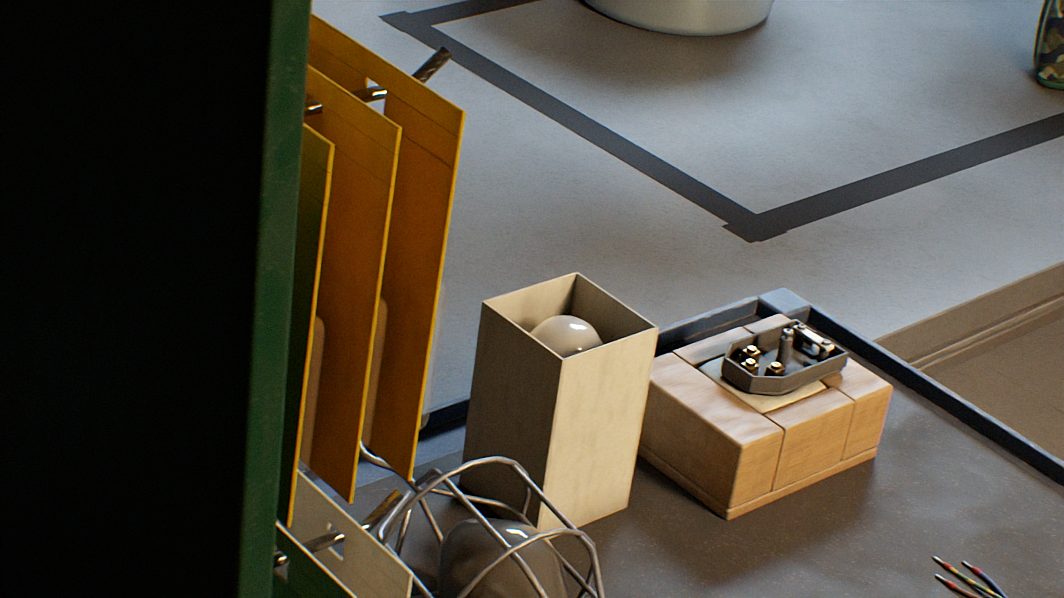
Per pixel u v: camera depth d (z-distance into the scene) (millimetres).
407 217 533
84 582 574
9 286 562
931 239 1689
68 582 583
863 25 2091
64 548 579
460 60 1888
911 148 1842
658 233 1639
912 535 1082
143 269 496
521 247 1590
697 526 1065
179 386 497
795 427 1071
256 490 489
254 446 482
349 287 525
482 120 1782
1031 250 1694
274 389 477
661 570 1028
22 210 542
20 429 582
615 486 1056
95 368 532
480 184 1675
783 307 1256
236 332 468
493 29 1962
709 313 1238
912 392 1210
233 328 468
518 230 1614
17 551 607
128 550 545
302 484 617
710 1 1975
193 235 472
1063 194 1797
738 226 1666
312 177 491
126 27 471
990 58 2055
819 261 1631
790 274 1606
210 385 484
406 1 1997
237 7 431
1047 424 2363
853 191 1749
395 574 587
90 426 544
